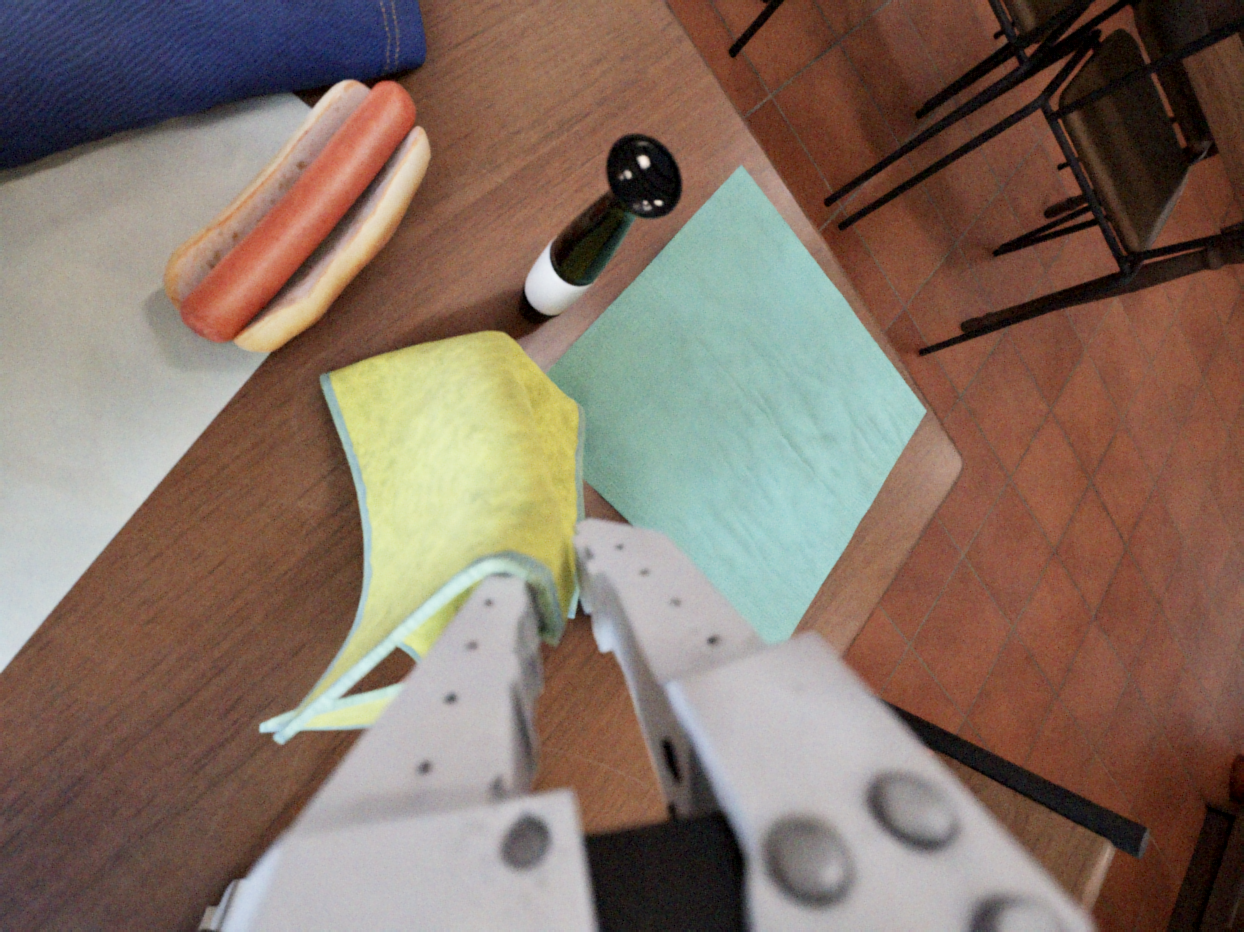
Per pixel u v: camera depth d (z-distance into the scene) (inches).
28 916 7.33
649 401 11.61
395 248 9.68
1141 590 76.51
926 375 59.27
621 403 11.34
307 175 7.93
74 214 7.85
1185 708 80.80
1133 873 73.24
